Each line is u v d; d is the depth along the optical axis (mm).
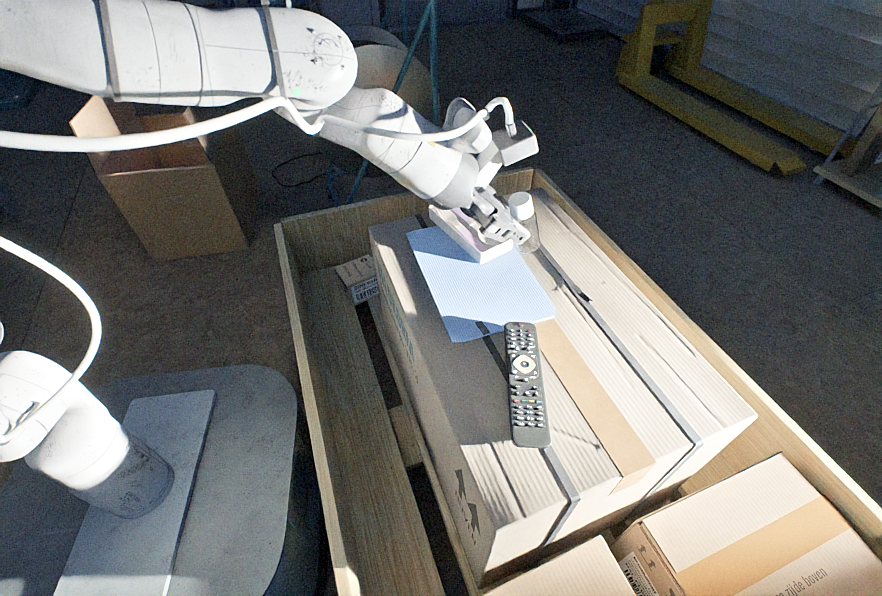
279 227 1120
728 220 1714
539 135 2194
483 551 584
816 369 1233
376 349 1268
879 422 1121
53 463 528
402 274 768
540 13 3411
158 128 1580
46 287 1431
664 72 2805
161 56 293
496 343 664
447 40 3214
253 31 325
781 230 1673
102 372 1207
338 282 1217
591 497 542
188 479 709
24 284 1440
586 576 610
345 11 2854
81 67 277
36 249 1561
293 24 337
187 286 1439
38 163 1969
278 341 1286
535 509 500
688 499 682
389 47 1249
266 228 1656
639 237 1636
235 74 325
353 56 369
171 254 1514
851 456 1059
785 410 1143
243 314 1357
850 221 1716
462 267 775
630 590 599
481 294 729
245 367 871
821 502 680
